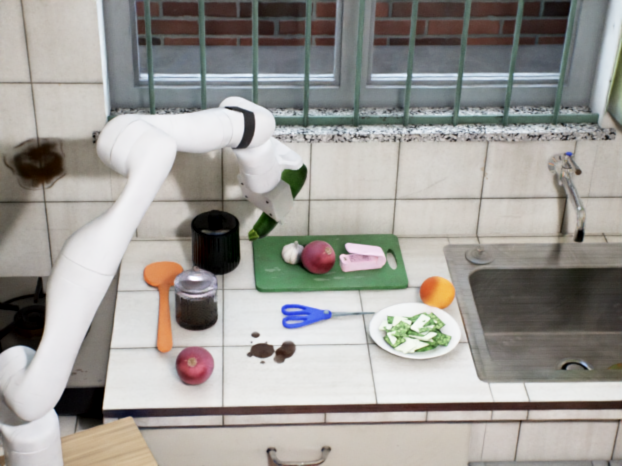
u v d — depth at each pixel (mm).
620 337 2891
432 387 2446
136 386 2426
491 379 2465
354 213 2865
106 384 2430
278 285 2703
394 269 2766
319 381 2452
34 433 2011
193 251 2731
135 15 2697
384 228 2893
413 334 2536
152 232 2863
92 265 1907
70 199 2801
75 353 1965
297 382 2447
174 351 2520
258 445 2463
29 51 2595
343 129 2743
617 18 2659
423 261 2815
